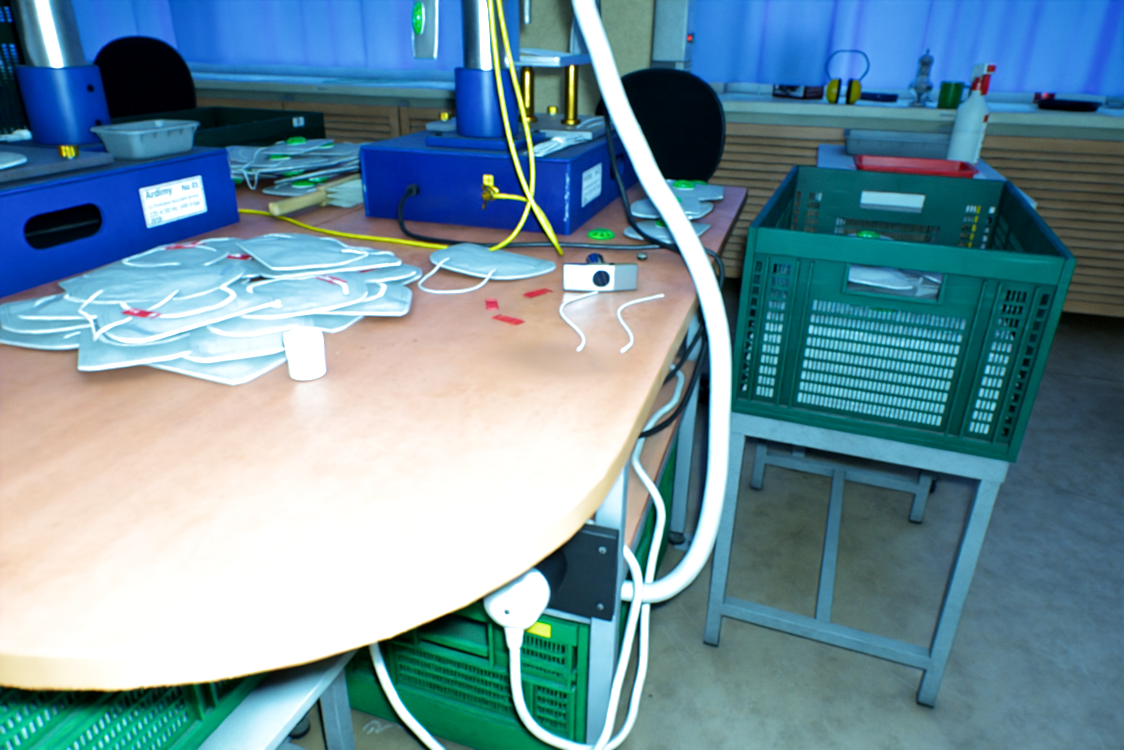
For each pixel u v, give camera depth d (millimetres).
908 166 1688
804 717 1237
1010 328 992
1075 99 2991
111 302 719
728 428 900
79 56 1021
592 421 587
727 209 1303
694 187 1346
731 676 1313
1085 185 2692
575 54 1271
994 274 968
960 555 1138
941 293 1000
